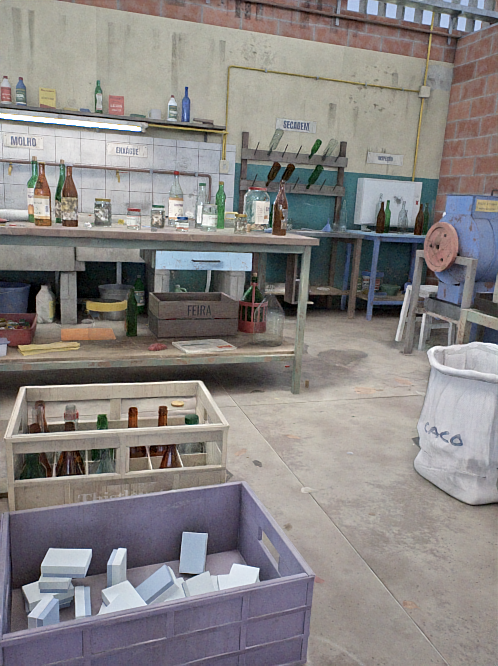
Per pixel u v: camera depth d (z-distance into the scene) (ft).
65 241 8.281
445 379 6.706
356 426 8.780
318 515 6.196
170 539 4.419
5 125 14.551
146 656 3.166
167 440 4.494
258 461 7.378
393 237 16.712
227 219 15.032
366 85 17.235
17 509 4.291
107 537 4.220
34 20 14.222
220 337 10.548
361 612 4.749
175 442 4.517
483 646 4.454
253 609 3.361
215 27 15.581
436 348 7.258
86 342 9.735
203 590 3.865
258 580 4.020
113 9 14.708
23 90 14.076
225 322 10.503
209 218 9.517
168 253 8.739
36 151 14.917
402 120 17.966
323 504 6.430
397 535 5.904
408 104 17.898
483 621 4.728
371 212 17.981
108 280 16.324
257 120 16.549
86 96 15.001
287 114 16.780
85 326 14.248
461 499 6.652
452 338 14.083
